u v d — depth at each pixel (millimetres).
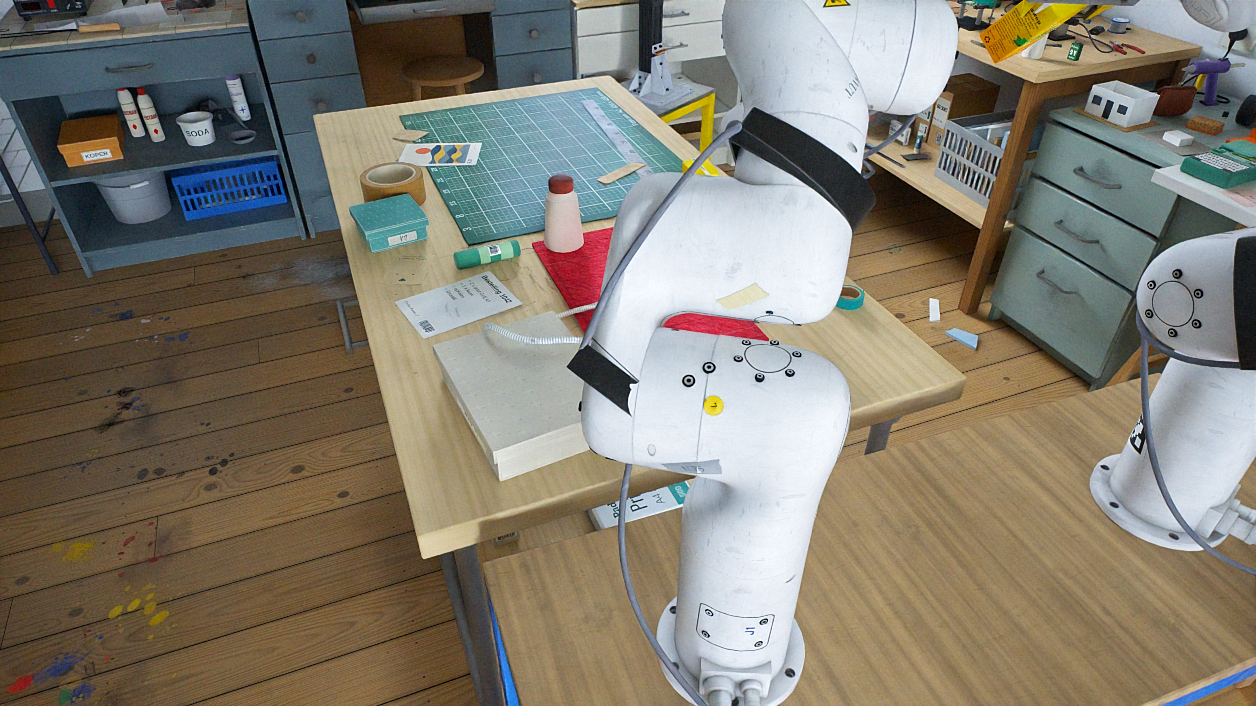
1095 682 666
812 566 761
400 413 948
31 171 3121
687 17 3113
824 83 517
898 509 817
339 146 1582
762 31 539
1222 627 706
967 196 2683
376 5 2735
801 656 675
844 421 494
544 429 850
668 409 497
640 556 771
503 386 908
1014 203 2519
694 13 3114
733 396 489
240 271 2901
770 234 503
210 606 1770
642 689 662
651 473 876
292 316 2671
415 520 817
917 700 654
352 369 2442
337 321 2646
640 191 530
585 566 762
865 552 774
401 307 1124
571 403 884
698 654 638
